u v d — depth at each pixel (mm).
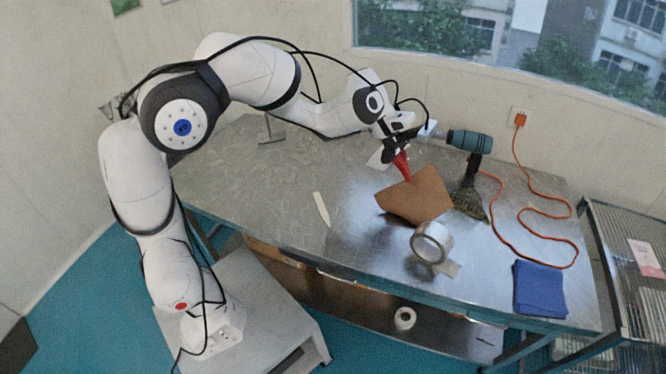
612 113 659
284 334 671
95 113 1467
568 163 850
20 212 1054
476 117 920
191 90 282
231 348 633
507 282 585
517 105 820
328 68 1036
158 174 354
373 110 568
